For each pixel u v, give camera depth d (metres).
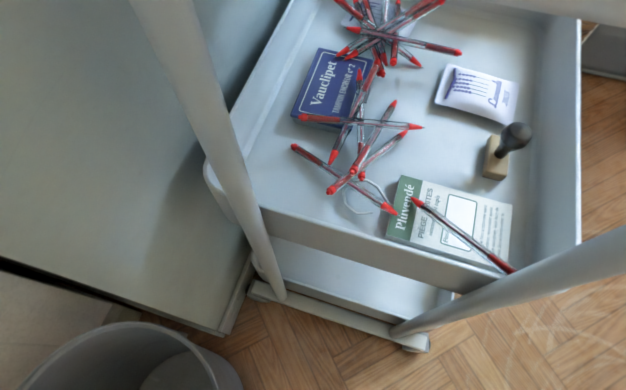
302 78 0.441
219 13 0.316
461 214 0.351
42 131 0.183
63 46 0.181
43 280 0.612
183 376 0.627
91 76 0.203
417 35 0.478
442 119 0.416
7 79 0.160
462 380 0.635
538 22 0.479
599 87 0.944
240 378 0.631
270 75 0.404
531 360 0.652
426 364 0.646
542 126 0.403
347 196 0.371
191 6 0.119
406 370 0.641
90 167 0.222
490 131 0.410
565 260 0.184
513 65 0.456
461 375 0.639
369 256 0.319
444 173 0.384
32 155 0.182
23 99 0.170
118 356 0.505
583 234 0.761
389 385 0.630
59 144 0.195
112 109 0.225
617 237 0.153
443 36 0.478
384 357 0.650
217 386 0.389
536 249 0.339
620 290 0.711
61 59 0.182
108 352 0.476
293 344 0.657
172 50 0.123
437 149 0.398
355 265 0.623
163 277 0.358
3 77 0.159
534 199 0.369
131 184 0.266
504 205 0.356
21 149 0.176
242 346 0.654
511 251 0.347
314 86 0.413
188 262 0.407
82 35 0.190
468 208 0.354
